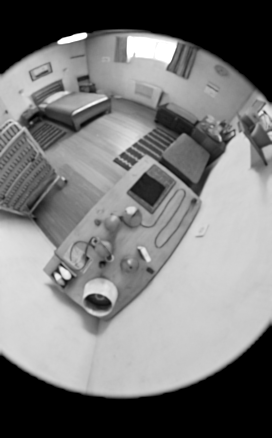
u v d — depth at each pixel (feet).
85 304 1.747
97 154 5.588
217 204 1.933
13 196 2.883
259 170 0.848
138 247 2.346
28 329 0.712
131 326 1.355
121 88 6.160
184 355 0.326
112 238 2.394
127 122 6.289
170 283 1.661
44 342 0.680
